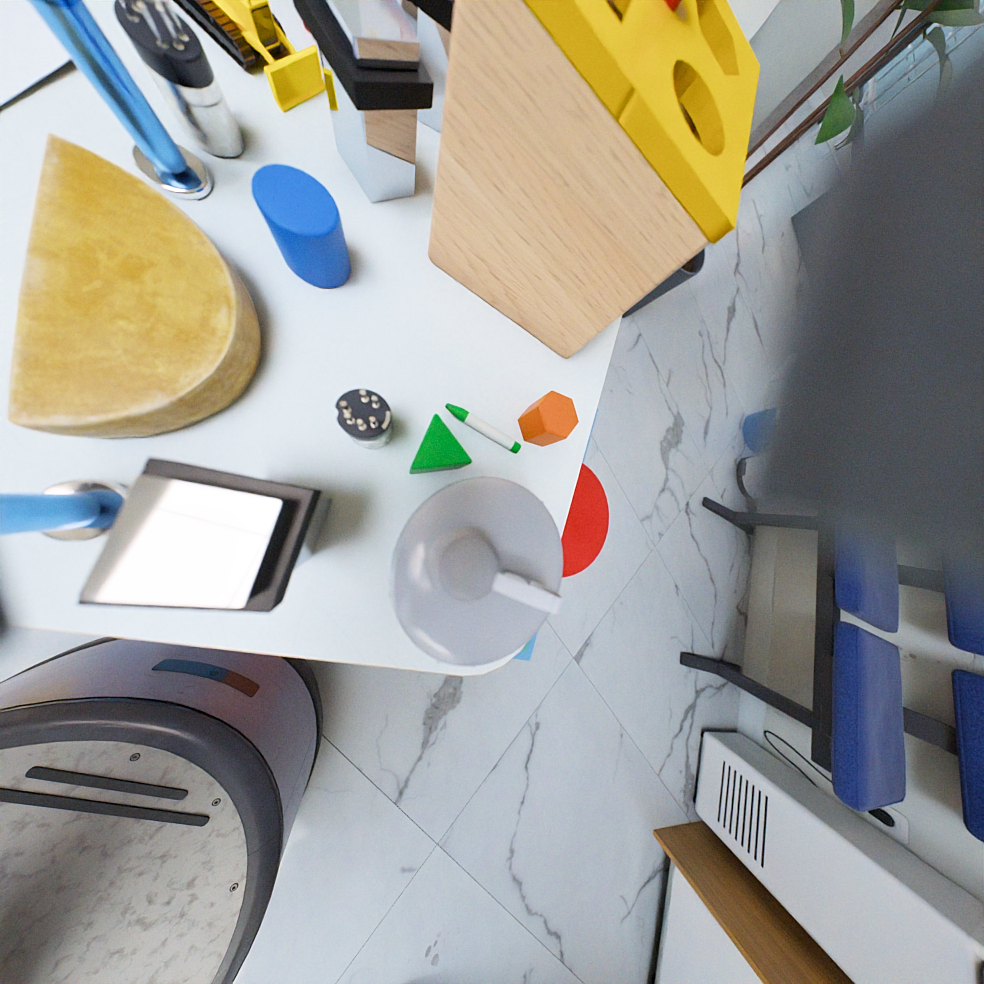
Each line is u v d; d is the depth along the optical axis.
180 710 0.298
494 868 0.663
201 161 0.145
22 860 0.238
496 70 0.104
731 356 1.423
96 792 0.259
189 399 0.119
